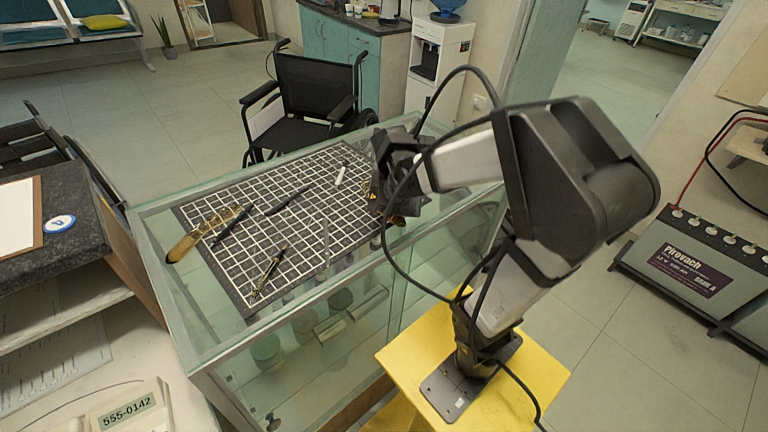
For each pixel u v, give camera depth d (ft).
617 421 4.433
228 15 17.390
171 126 9.264
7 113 9.192
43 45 9.741
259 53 14.206
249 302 1.830
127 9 11.843
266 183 2.613
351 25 8.587
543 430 1.524
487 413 1.596
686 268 5.375
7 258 1.585
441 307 2.014
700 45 17.628
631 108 12.536
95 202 1.960
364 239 2.241
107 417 1.871
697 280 5.322
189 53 13.638
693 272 5.320
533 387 1.701
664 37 18.429
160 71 12.066
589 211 0.752
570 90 13.489
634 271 5.969
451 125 9.051
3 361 2.174
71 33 11.253
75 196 1.943
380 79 8.688
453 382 1.661
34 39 9.650
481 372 1.592
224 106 10.368
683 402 4.671
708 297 5.300
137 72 11.862
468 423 1.558
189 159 8.165
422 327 1.908
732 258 4.847
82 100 10.039
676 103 5.389
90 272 2.117
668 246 5.448
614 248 6.878
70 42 10.078
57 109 9.547
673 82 15.203
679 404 4.648
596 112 0.919
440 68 7.454
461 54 7.663
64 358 2.217
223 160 8.231
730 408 4.652
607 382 4.811
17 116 9.110
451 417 1.544
